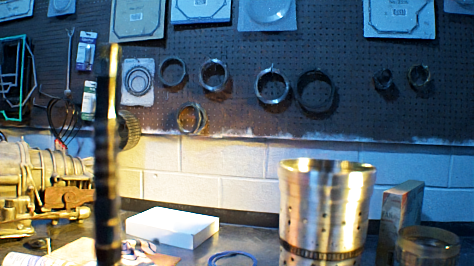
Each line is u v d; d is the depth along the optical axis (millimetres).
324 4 1253
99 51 458
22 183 1036
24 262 749
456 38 1125
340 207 724
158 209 1400
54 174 1140
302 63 1315
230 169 1406
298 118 1297
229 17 1335
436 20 1143
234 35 1349
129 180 1531
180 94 1417
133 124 1398
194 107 1320
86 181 1274
